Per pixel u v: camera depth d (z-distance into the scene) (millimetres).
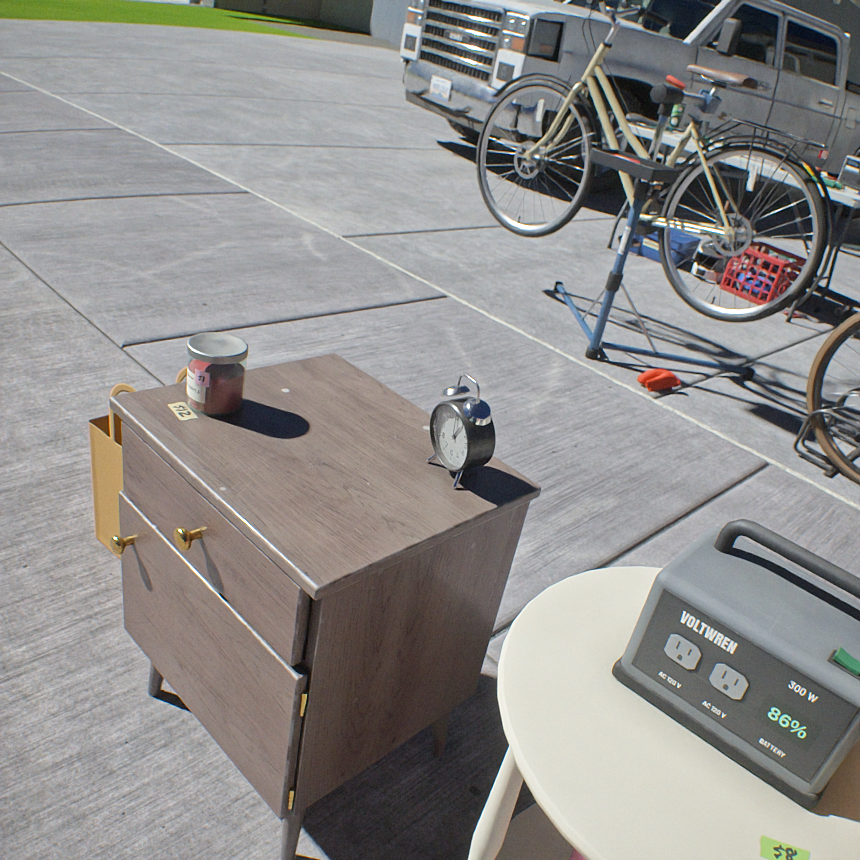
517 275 4060
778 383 3422
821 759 699
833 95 7299
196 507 987
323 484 1000
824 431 2733
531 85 3440
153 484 1060
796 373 3586
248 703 1028
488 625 1231
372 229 4263
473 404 999
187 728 1347
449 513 999
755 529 779
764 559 813
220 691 1082
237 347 1080
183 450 1005
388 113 8190
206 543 994
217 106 6673
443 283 3709
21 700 1318
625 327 3674
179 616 1114
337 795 1294
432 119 8439
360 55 14014
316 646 905
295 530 908
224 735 1114
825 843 694
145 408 1075
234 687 1046
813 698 687
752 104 6787
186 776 1267
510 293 3779
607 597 949
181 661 1154
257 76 8886
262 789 1072
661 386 3073
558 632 877
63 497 1811
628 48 5864
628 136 3188
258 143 5626
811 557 752
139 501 1110
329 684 967
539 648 849
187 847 1162
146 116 5789
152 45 10129
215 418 1088
